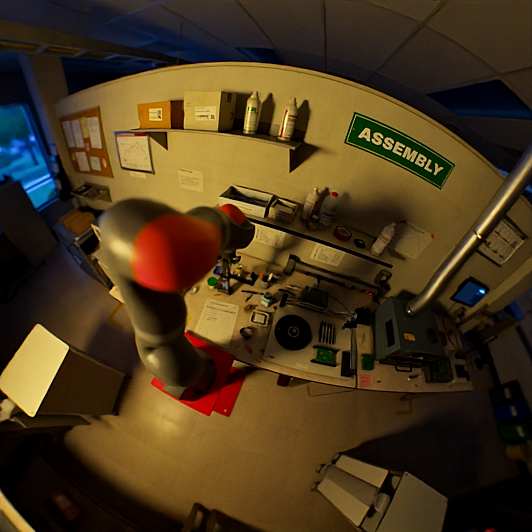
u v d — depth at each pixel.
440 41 0.386
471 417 1.142
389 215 0.888
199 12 0.576
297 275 1.331
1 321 0.727
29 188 1.209
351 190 0.862
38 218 1.348
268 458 0.961
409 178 0.721
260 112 0.698
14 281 1.086
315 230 0.898
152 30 0.698
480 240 0.538
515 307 1.612
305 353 0.904
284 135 0.667
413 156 0.642
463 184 0.619
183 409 1.119
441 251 0.916
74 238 1.015
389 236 0.767
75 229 1.119
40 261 1.483
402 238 0.952
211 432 1.041
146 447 0.773
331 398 1.433
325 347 0.947
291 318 1.039
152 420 0.959
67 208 2.065
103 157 1.002
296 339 0.947
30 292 1.143
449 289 1.091
